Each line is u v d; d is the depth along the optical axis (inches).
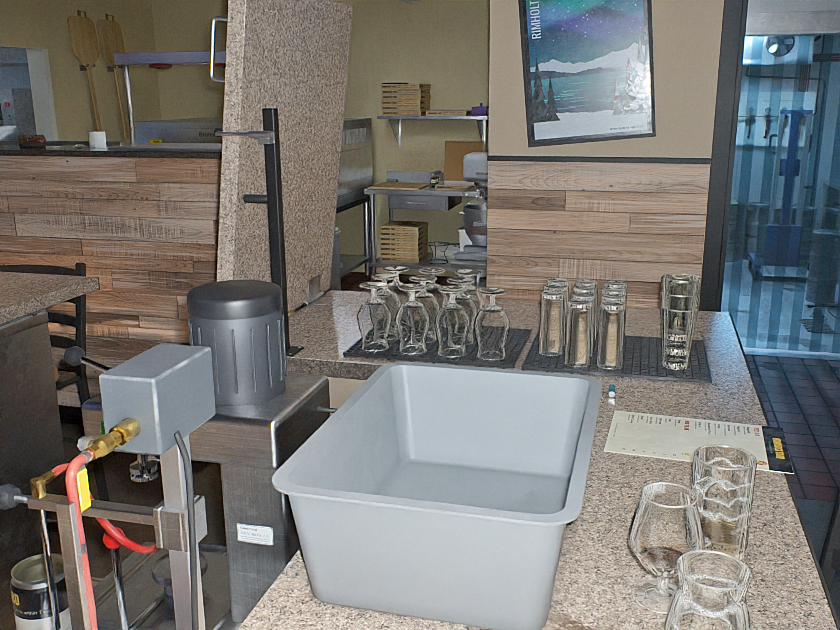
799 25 199.55
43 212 167.25
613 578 45.88
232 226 82.68
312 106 96.13
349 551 41.90
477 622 41.50
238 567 52.51
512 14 135.26
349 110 312.15
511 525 38.83
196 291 49.94
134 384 33.83
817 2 197.52
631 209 137.70
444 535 40.03
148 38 321.03
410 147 309.76
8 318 105.43
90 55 285.95
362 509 40.70
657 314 99.82
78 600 31.45
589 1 131.12
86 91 287.75
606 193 138.08
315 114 97.43
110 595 56.68
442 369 58.81
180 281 162.99
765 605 43.39
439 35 296.84
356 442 51.83
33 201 167.20
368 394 54.38
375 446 55.09
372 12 300.83
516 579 39.91
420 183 300.64
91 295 169.30
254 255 88.18
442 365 59.33
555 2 132.44
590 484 56.85
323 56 96.63
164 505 37.49
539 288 145.12
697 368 79.01
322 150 101.60
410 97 290.11
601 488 56.27
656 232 137.65
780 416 180.00
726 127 130.90
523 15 134.16
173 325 166.09
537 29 134.15
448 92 301.09
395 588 42.03
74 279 120.77
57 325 173.16
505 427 58.20
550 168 139.43
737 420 67.68
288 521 50.96
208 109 326.54
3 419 105.64
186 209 158.85
